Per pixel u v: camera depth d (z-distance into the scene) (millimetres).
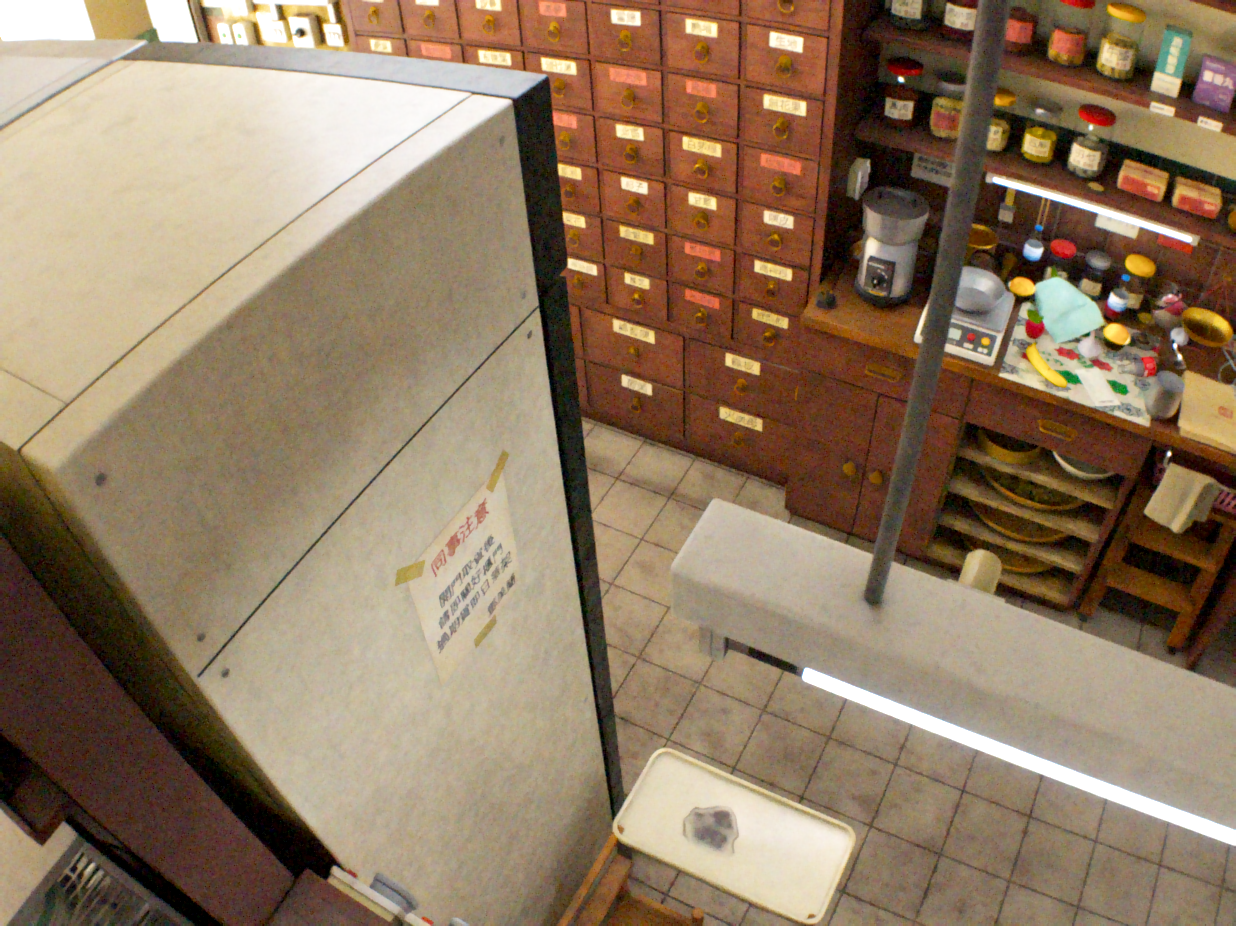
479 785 1212
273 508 683
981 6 249
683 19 2098
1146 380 2149
